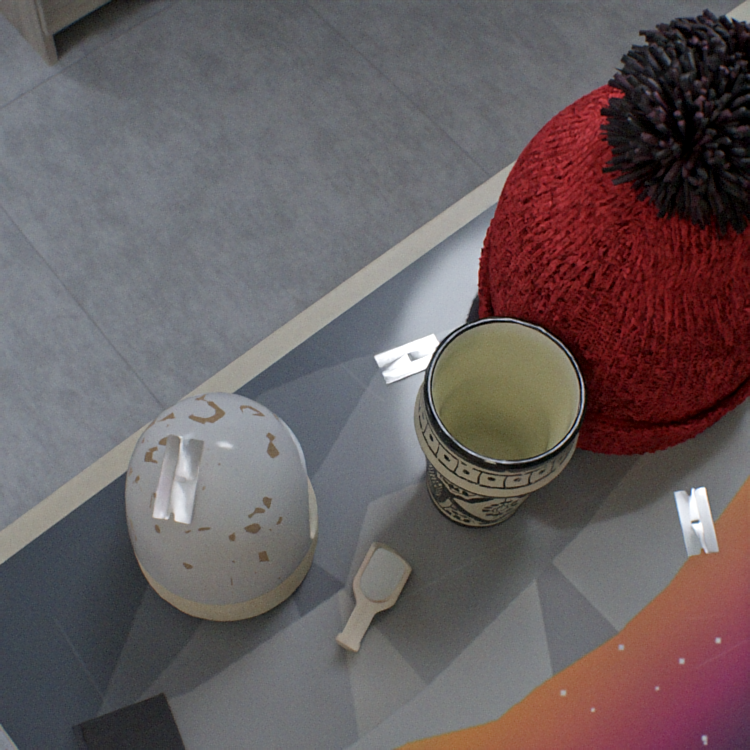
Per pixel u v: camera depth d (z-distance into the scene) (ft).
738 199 1.825
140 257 5.962
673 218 1.972
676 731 2.160
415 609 2.240
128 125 6.295
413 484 2.344
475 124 6.390
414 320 2.493
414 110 6.410
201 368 5.724
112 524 2.282
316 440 2.373
